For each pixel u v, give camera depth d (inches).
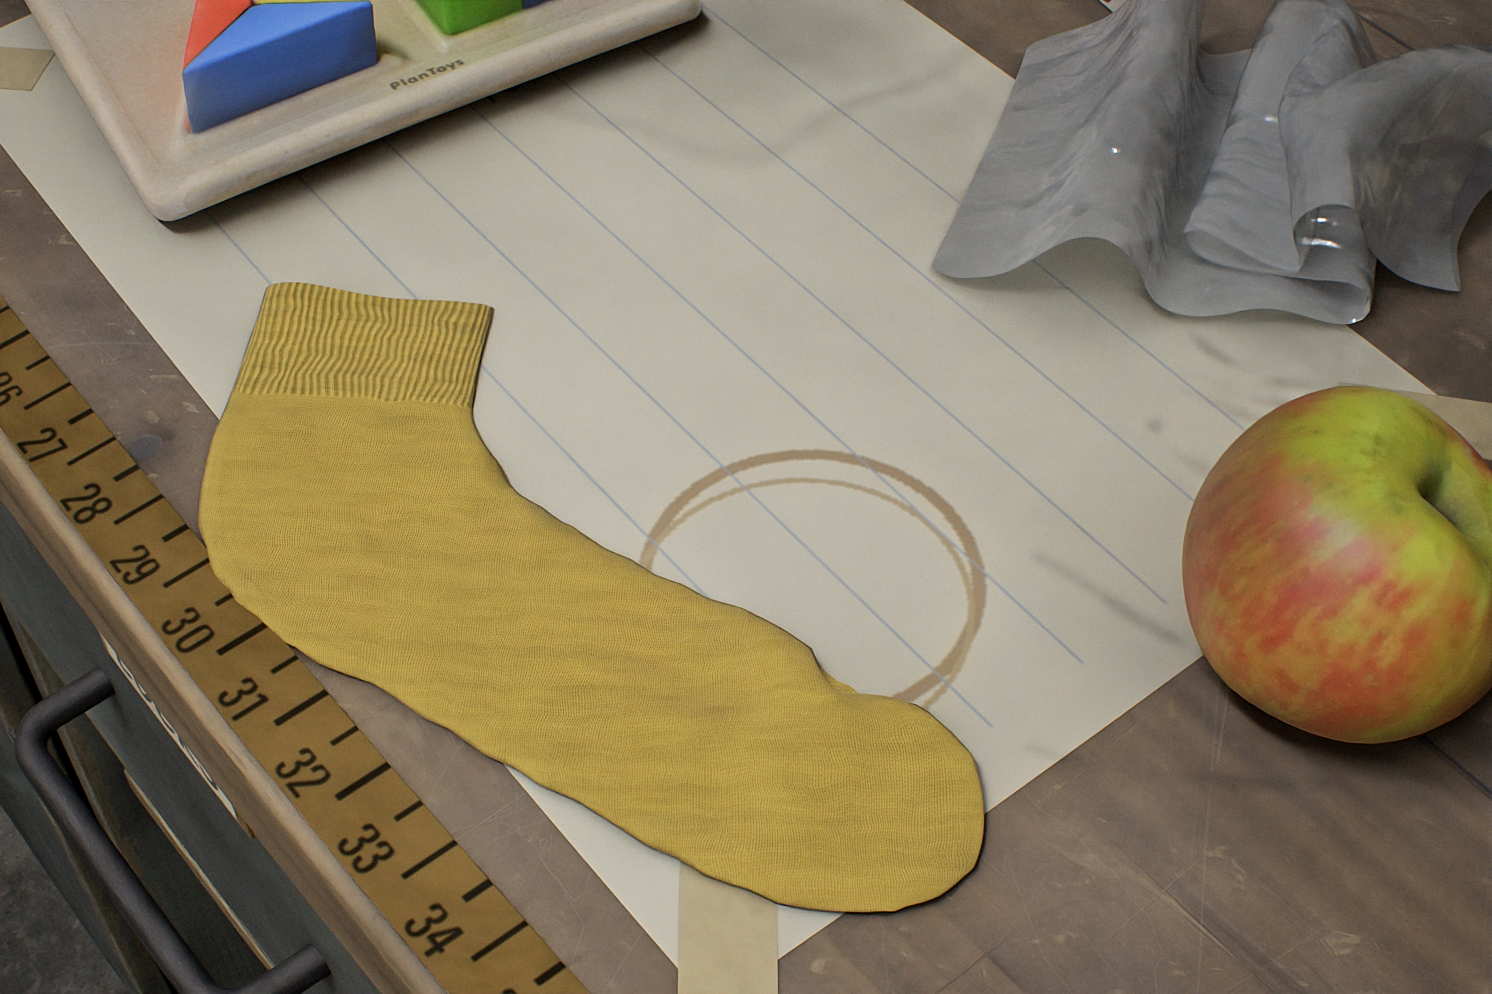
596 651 18.20
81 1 23.69
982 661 18.24
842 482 19.59
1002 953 16.38
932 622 18.52
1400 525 15.80
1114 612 18.59
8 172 22.64
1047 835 17.09
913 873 16.68
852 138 22.86
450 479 19.45
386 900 16.64
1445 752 17.58
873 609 18.61
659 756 17.44
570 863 16.93
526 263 21.55
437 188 22.33
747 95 23.35
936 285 21.33
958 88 23.45
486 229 21.89
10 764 43.51
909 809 17.10
